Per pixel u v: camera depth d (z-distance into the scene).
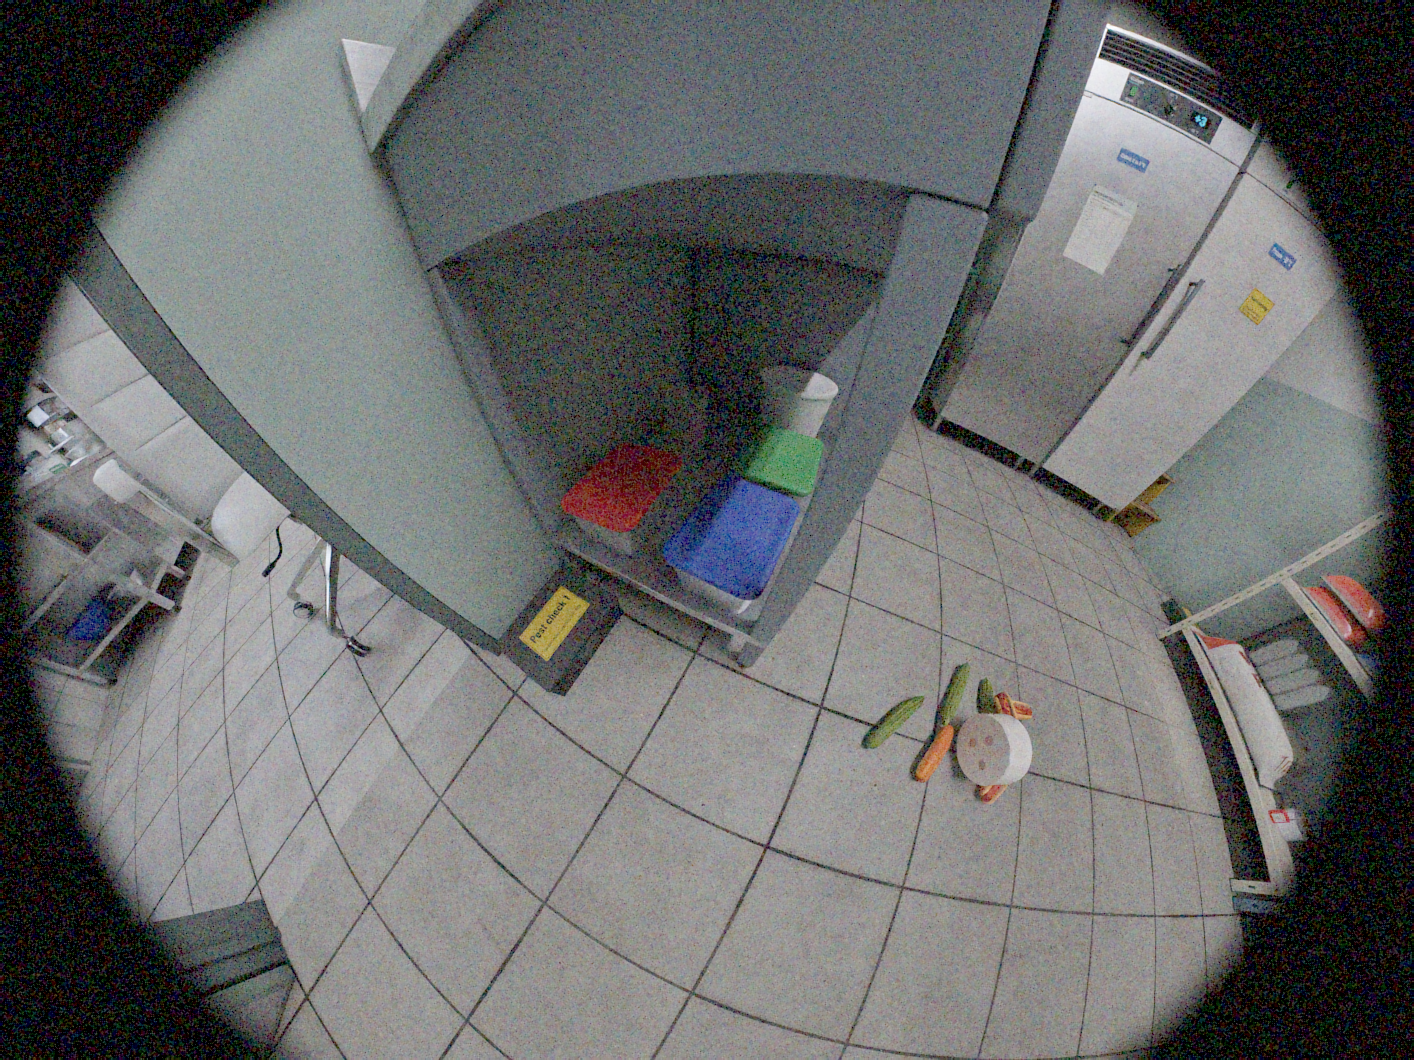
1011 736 0.315
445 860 0.261
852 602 0.680
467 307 0.230
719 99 0.054
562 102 0.062
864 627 0.634
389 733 0.388
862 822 0.359
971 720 0.416
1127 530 0.911
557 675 0.474
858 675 0.558
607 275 0.432
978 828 0.305
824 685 0.548
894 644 0.601
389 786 0.318
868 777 0.415
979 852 0.273
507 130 0.075
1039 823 0.272
